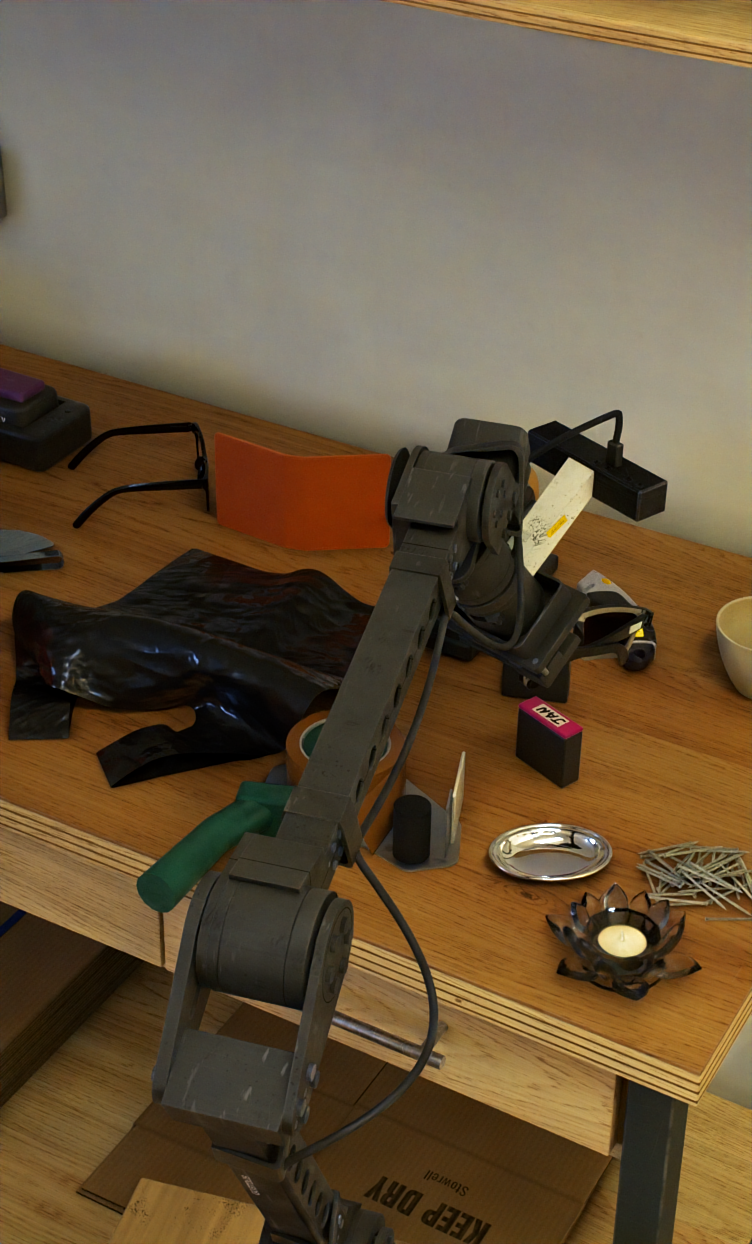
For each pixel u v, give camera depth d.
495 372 2.279
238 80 2.269
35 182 2.478
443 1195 2.379
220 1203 1.714
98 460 2.351
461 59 2.124
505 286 2.222
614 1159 2.446
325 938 1.153
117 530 2.223
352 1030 1.743
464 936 1.694
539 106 2.105
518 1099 1.747
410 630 1.343
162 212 2.404
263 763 1.883
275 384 2.440
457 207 2.206
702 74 2.006
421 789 1.855
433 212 2.224
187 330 2.468
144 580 2.141
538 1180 2.400
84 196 2.451
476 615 1.556
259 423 2.433
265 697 1.868
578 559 2.190
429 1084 2.521
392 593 1.368
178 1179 2.397
